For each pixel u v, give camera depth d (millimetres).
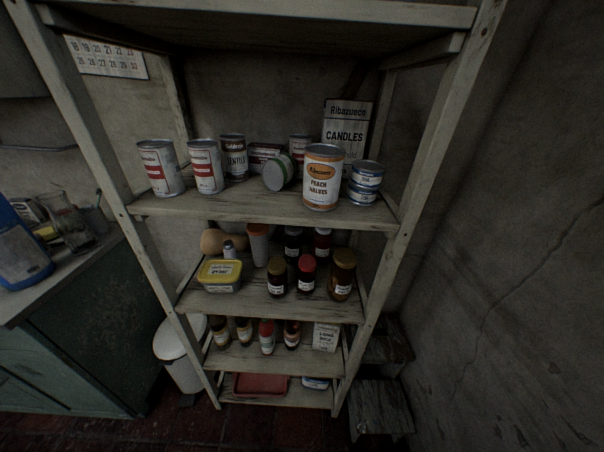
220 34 380
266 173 508
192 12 269
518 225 534
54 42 293
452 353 737
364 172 440
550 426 449
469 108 611
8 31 534
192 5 258
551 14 482
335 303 647
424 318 906
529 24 510
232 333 924
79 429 980
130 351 899
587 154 410
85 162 744
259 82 595
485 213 630
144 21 328
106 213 861
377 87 591
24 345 587
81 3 264
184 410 1058
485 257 624
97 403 859
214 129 668
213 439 978
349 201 498
